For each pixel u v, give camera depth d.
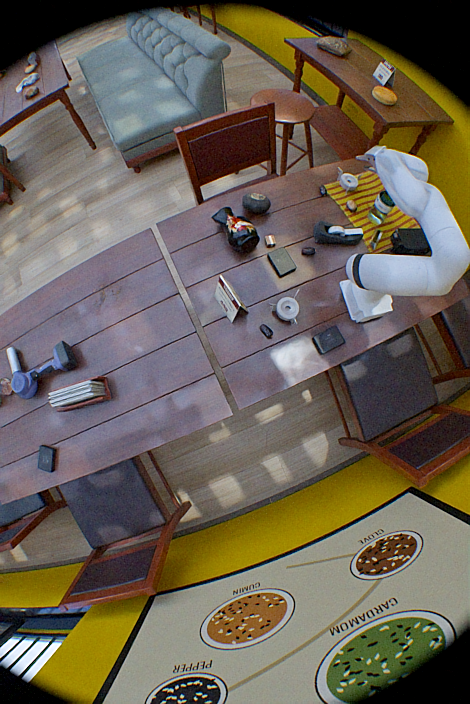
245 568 0.944
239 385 0.979
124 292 1.036
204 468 1.712
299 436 1.686
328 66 0.933
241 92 1.939
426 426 1.096
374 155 0.566
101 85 1.586
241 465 1.697
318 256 0.995
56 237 1.921
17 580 1.457
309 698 0.299
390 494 1.008
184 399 0.989
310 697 0.301
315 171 1.025
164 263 1.033
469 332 1.208
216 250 1.023
